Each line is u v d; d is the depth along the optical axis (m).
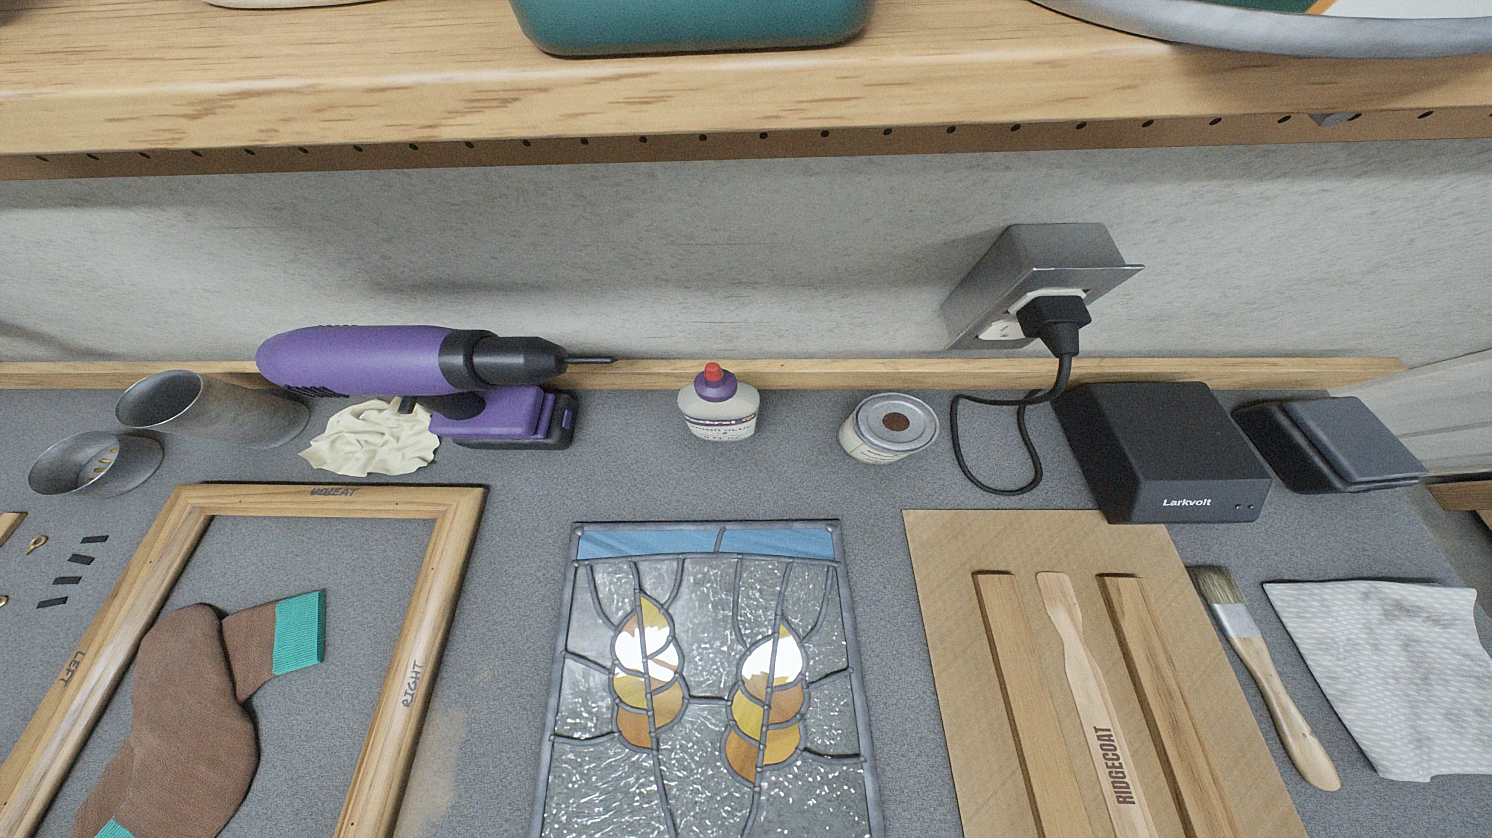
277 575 0.418
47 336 0.447
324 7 0.093
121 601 0.396
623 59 0.077
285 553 0.427
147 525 0.447
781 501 0.428
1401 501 0.400
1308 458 0.390
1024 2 0.079
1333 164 0.215
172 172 0.209
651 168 0.225
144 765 0.341
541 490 0.445
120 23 0.094
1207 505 0.363
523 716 0.356
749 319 0.384
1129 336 0.403
